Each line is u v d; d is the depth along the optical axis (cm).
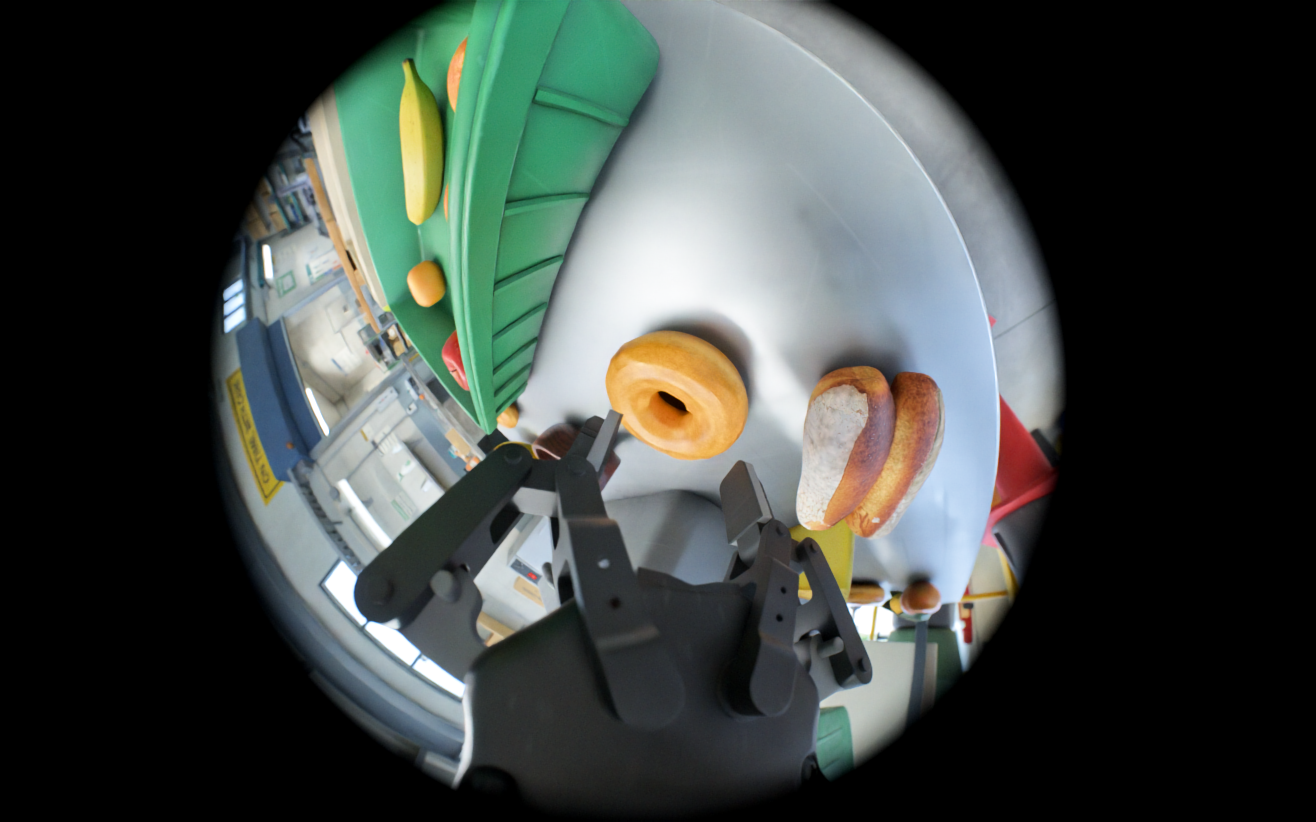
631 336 17.1
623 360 14.3
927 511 10.4
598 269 14.6
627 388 15.2
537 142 5.1
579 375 23.5
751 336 12.6
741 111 5.2
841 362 10.2
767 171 6.7
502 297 11.6
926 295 5.4
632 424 17.6
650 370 13.3
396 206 14.0
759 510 7.9
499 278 10.1
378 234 14.3
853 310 8.3
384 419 170.6
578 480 6.4
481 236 6.6
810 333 10.5
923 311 5.8
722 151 6.9
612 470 23.7
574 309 18.1
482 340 12.2
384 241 15.7
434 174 11.0
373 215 12.1
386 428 169.0
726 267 10.8
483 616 135.0
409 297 25.2
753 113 5.0
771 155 6.1
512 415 37.9
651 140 7.7
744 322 12.3
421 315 25.7
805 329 10.5
